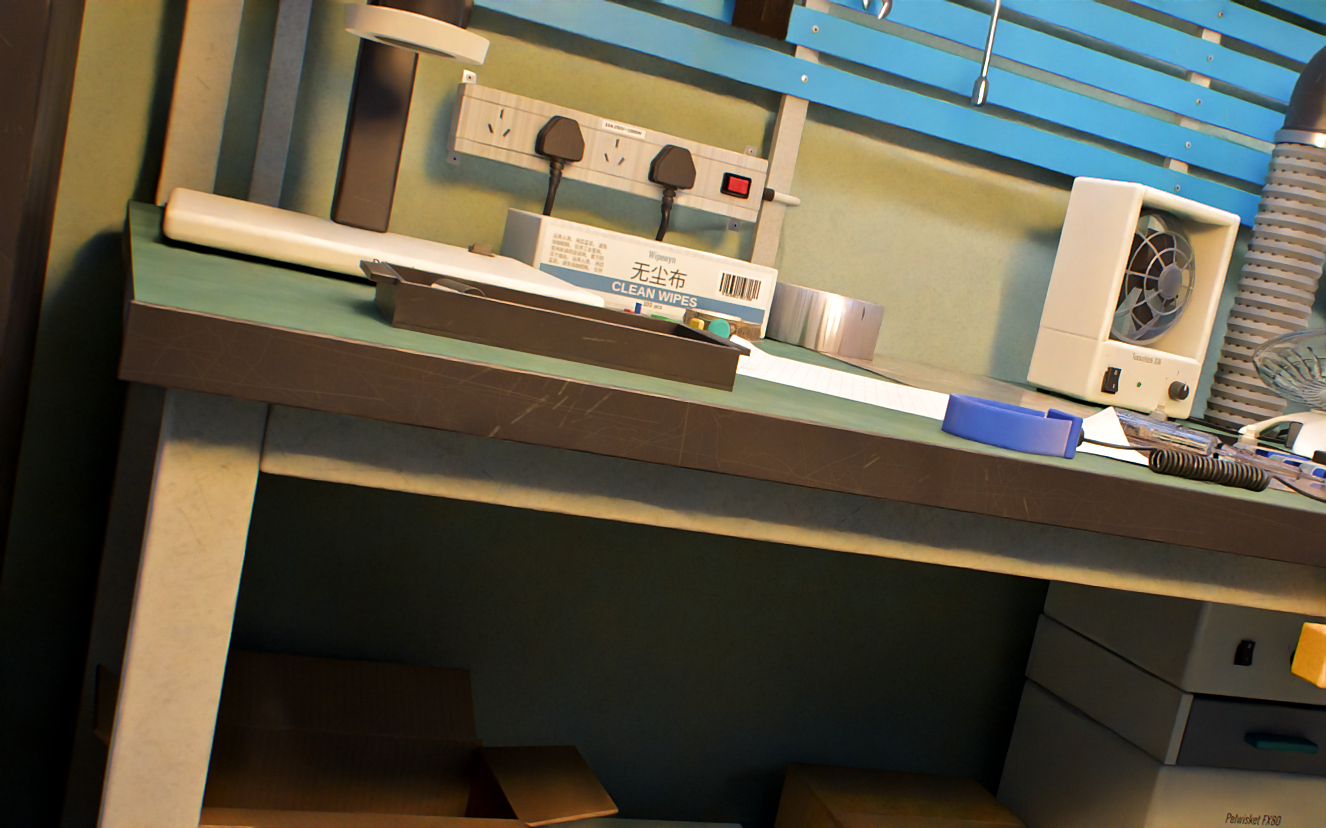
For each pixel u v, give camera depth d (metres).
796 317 1.311
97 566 1.330
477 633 1.488
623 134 1.353
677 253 1.266
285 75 1.258
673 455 0.704
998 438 0.811
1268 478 0.911
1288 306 1.567
